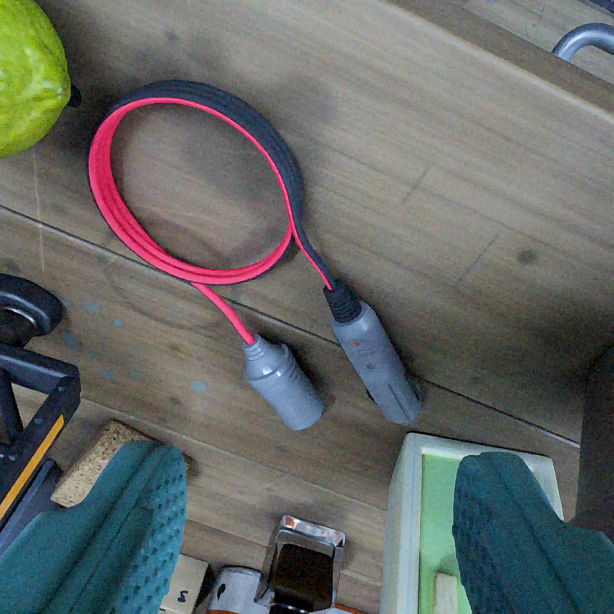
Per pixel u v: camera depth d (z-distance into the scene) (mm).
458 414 252
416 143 160
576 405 230
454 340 217
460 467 103
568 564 67
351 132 162
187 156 180
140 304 242
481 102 148
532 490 84
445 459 261
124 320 253
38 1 153
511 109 148
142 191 195
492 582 82
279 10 142
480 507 88
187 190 190
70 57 163
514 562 69
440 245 185
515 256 182
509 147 155
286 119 163
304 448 305
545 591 64
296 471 327
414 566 218
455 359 225
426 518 237
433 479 252
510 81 142
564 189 161
